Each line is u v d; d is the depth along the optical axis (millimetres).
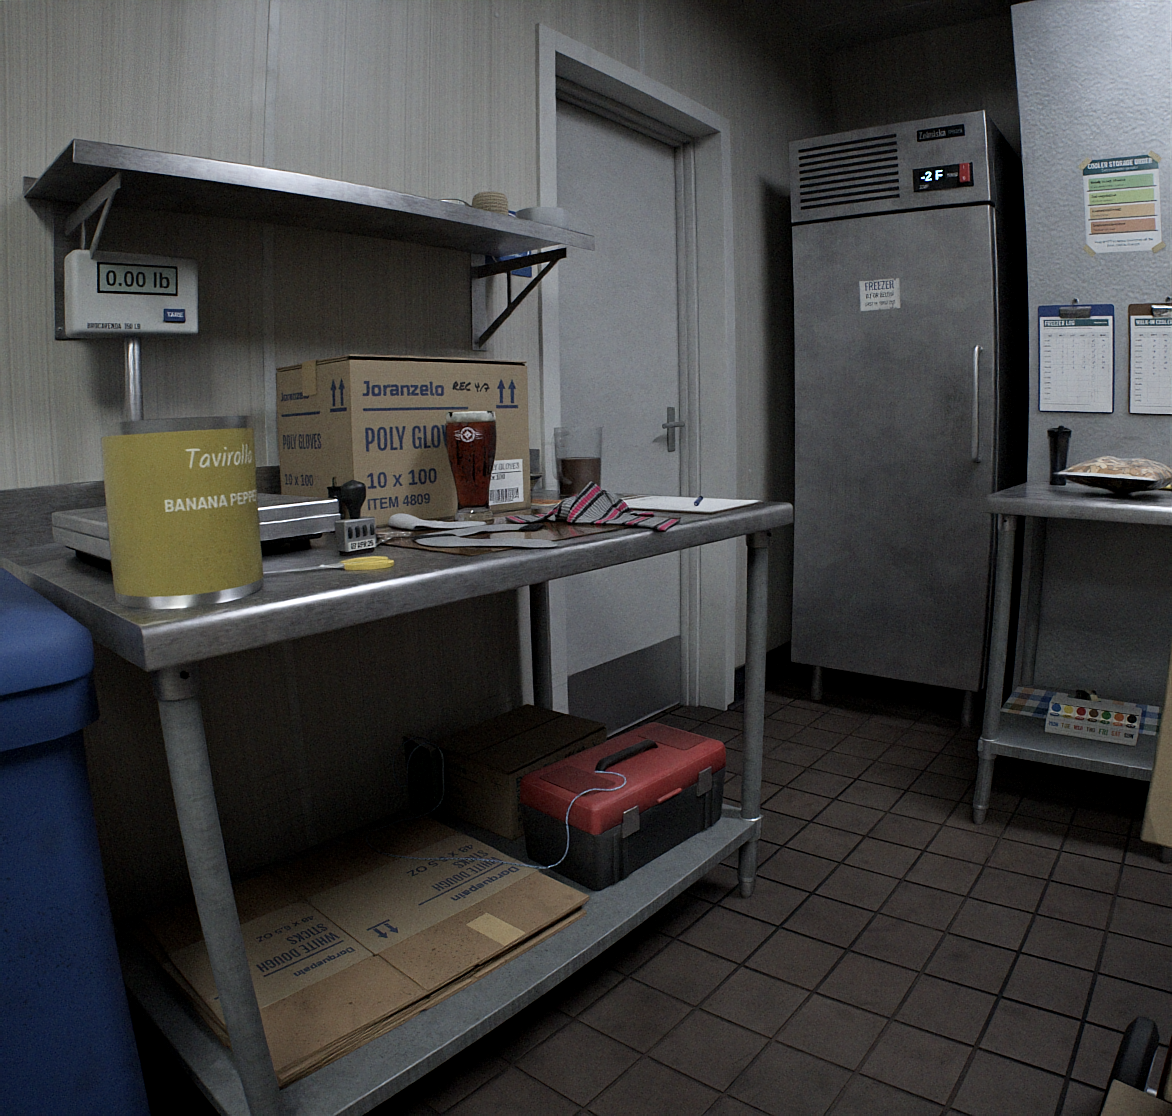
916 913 1585
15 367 1100
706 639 2903
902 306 2476
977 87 2898
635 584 2698
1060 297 2139
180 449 699
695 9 2437
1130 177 1948
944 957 1423
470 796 1654
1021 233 2628
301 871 1387
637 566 2699
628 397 2586
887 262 2483
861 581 2700
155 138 1223
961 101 2951
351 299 1588
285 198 1269
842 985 1374
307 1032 963
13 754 619
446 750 1681
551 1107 1104
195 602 722
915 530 2556
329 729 1636
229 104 1318
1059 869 1685
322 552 1046
